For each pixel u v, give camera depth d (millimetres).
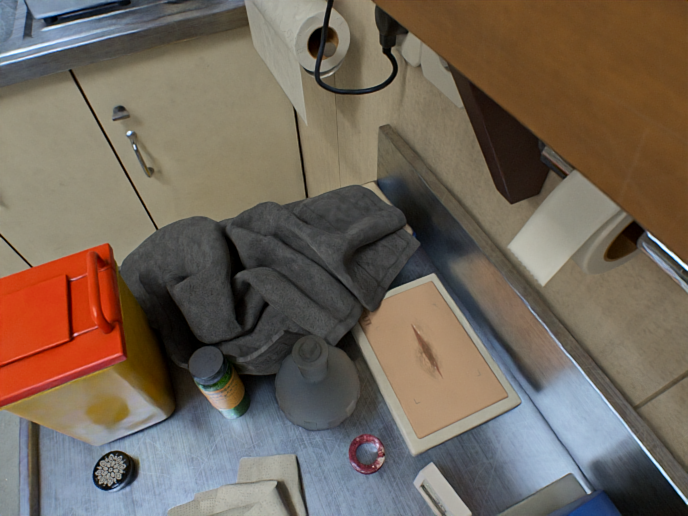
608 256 196
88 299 331
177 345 428
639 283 284
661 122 68
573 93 82
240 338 432
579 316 351
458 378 423
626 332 309
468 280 459
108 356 301
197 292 408
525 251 193
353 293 460
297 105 607
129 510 374
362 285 462
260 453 401
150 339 413
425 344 446
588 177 86
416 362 435
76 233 988
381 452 386
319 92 792
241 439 409
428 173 483
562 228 177
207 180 1035
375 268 486
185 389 442
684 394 279
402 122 527
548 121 90
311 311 417
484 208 427
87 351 304
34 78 704
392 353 442
